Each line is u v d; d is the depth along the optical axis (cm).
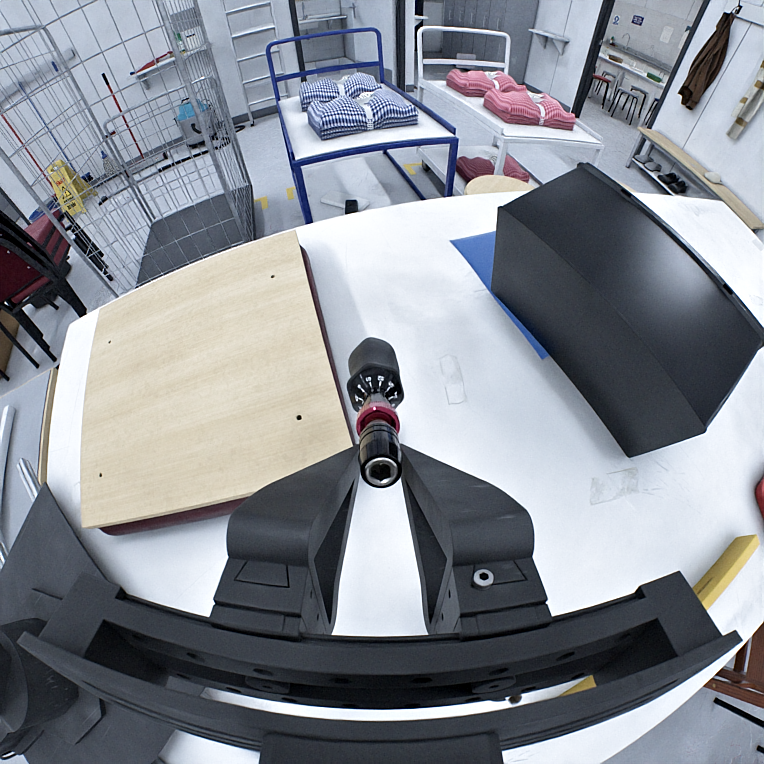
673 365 22.2
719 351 21.1
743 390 38.2
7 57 94.3
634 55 308.6
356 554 32.5
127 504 29.1
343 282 47.6
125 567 30.7
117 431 32.8
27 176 185.5
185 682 23.1
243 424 33.0
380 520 34.0
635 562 29.6
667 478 33.6
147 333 38.8
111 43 134.0
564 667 5.8
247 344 37.1
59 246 117.2
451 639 5.4
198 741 21.3
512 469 35.8
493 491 8.4
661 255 25.2
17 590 24.8
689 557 28.6
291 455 31.6
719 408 19.9
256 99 246.7
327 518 8.3
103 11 108.9
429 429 38.1
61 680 18.3
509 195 57.5
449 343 42.8
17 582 25.3
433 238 51.4
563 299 31.4
